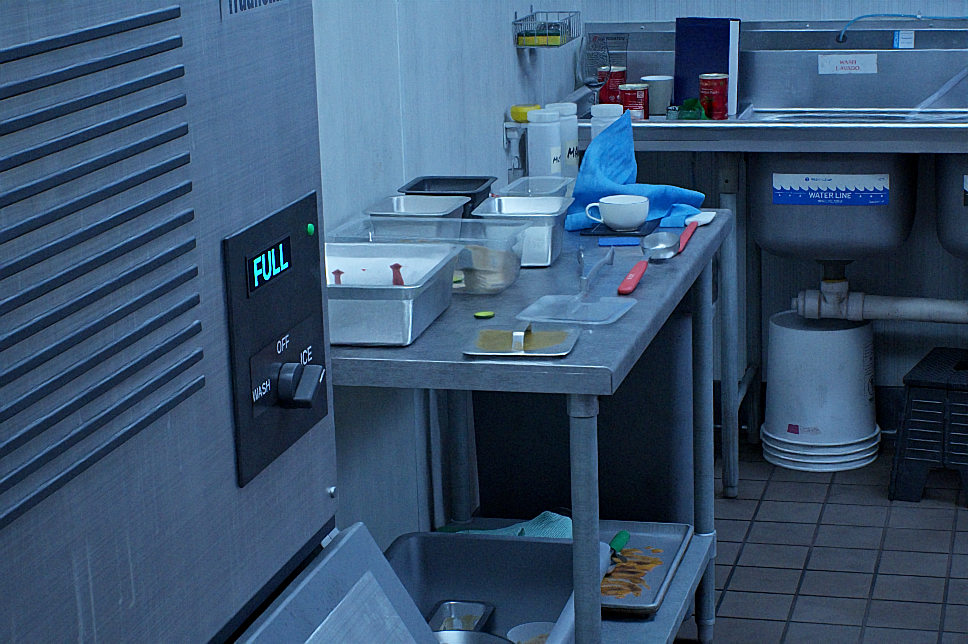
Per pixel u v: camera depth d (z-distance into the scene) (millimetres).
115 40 1418
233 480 1650
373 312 3169
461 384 3099
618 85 5416
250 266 1657
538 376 3066
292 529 1785
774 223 5084
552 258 3701
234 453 1651
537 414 4421
